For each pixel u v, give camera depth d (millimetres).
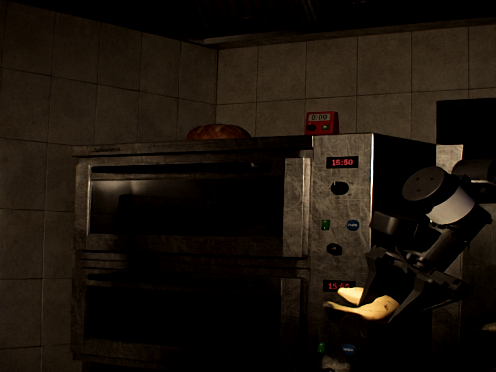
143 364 2991
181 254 2943
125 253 3059
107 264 3096
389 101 3539
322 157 2677
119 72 3526
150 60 3653
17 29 3158
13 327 3123
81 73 3381
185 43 3808
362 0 3454
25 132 3184
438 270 1279
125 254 3060
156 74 3678
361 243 2595
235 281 2729
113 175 3064
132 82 3577
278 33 3667
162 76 3703
